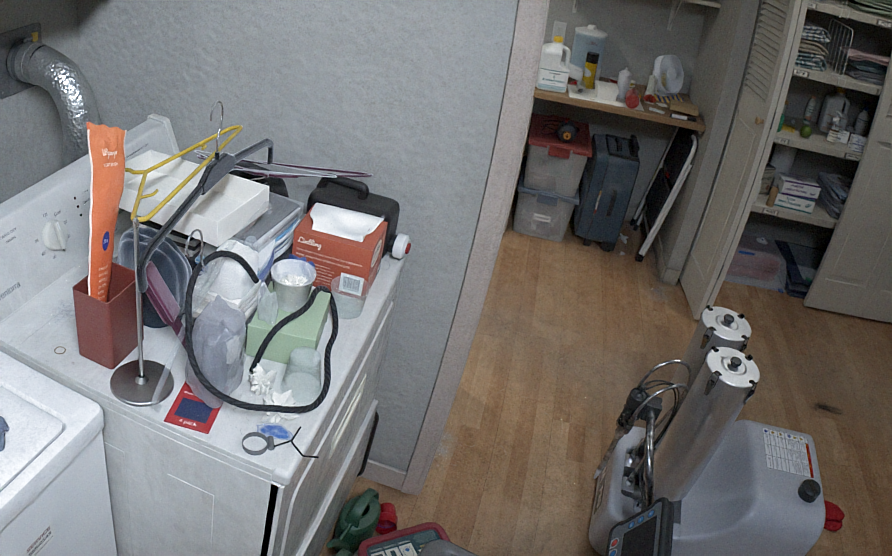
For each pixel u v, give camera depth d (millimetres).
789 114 2597
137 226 909
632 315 2442
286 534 981
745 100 2224
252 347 1085
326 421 1030
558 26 3163
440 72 1353
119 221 1481
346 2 1416
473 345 2359
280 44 1529
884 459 1362
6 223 1210
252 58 1579
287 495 900
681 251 2571
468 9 1283
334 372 1052
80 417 951
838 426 1590
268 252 1212
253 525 922
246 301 1103
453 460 1828
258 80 1588
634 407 1339
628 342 2281
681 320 2366
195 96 1697
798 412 1721
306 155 1582
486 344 2359
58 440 902
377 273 1325
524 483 1704
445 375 1542
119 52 1782
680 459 1245
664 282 2638
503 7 1244
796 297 2380
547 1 1193
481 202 1386
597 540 1400
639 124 3069
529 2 1201
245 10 1549
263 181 1464
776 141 2353
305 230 1271
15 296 1197
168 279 1123
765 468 1210
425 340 1559
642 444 1602
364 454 1696
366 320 1184
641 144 3088
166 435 950
